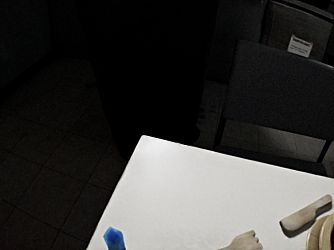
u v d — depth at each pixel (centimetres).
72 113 158.5
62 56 226.3
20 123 146.7
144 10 73.4
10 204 99.8
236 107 68.9
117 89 93.8
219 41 171.8
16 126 144.1
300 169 69.2
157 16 77.0
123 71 89.0
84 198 109.8
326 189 31.5
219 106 176.6
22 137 136.7
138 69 91.3
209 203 29.6
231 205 29.4
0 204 98.4
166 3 74.5
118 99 97.7
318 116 64.2
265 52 58.2
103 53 79.7
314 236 24.1
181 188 31.2
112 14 69.8
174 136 130.5
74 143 137.2
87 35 76.8
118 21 72.5
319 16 133.3
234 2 148.3
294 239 25.3
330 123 64.3
